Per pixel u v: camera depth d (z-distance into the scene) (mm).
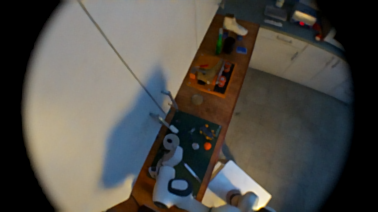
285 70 2042
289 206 1693
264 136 2020
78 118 241
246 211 817
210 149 1149
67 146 234
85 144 275
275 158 1911
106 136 332
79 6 171
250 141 2015
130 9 262
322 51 1480
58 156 220
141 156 575
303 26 1498
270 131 2035
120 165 438
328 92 1994
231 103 1263
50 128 194
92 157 306
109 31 238
